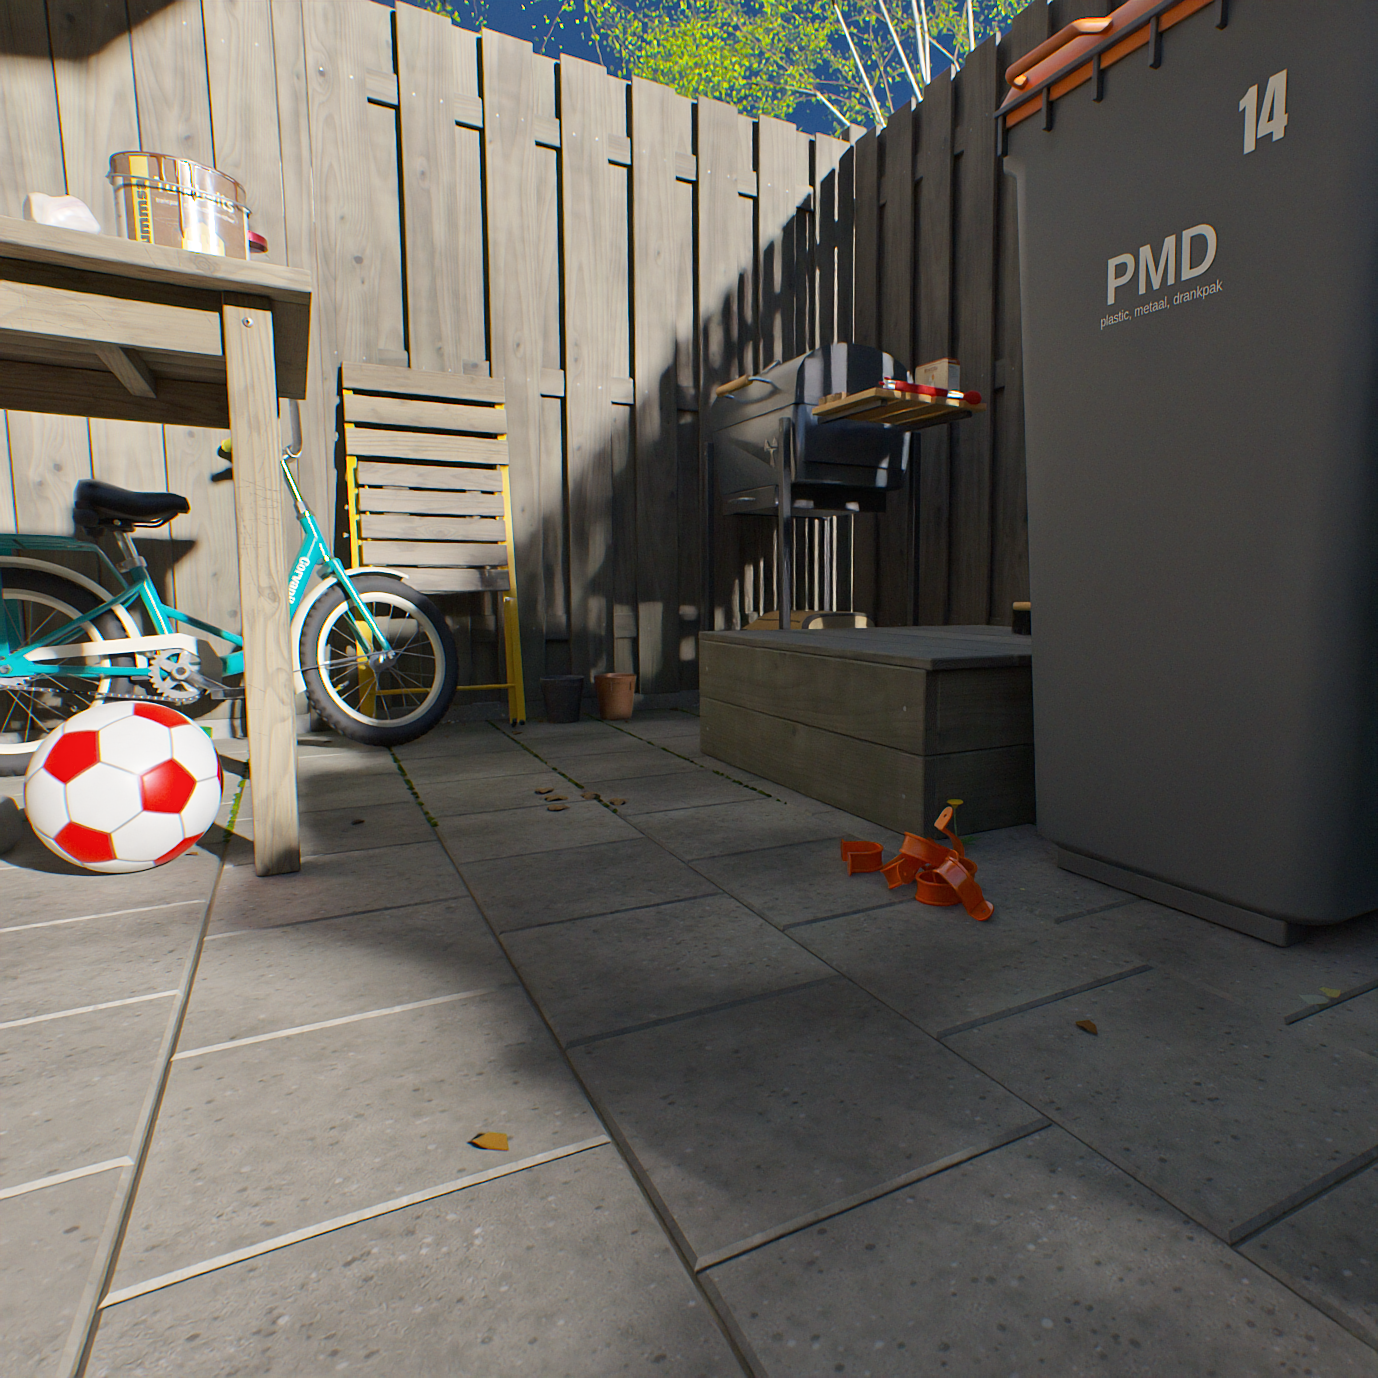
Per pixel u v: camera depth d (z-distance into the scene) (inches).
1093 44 43.21
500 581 99.30
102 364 61.90
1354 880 38.12
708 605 110.78
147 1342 18.89
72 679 85.85
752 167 118.84
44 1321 19.54
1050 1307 19.75
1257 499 38.30
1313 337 35.77
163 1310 19.69
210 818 50.26
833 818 61.97
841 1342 18.79
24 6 80.89
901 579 119.37
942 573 111.82
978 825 58.24
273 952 38.61
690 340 116.43
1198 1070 29.53
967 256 105.04
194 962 38.10
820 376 93.17
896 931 41.62
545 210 105.82
